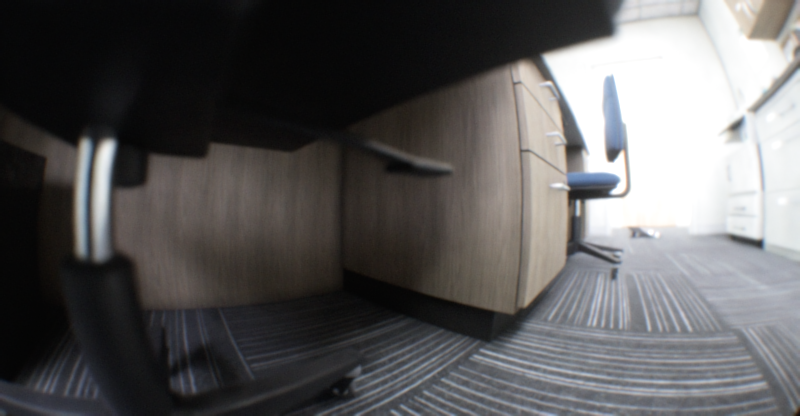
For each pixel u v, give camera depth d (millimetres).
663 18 1433
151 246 455
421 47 112
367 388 326
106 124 81
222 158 608
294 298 727
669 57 1508
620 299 571
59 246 253
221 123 214
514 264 452
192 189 547
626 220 2826
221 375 287
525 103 465
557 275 957
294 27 93
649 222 2557
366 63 128
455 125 574
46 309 167
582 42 88
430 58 122
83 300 56
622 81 2839
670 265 765
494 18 85
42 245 210
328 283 822
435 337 516
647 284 628
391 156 187
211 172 586
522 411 240
